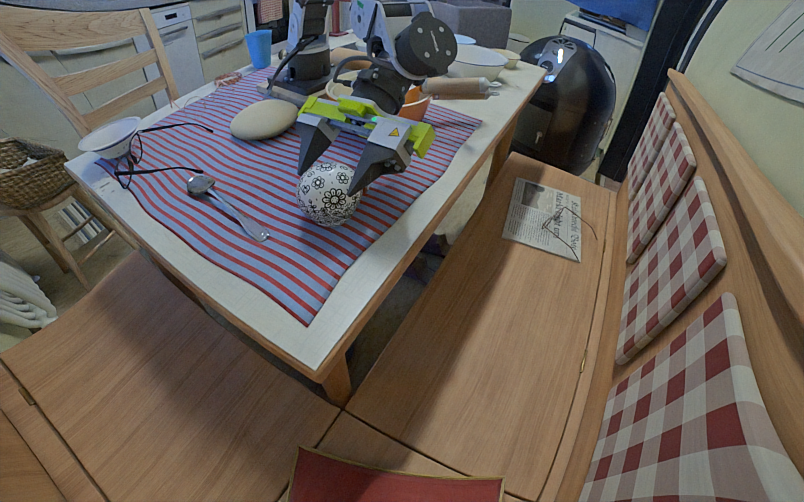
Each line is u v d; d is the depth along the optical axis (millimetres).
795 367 186
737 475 175
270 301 336
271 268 362
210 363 597
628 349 485
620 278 737
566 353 674
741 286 268
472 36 2182
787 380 187
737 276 280
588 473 386
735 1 556
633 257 665
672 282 417
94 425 466
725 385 217
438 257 1403
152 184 450
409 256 400
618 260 808
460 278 793
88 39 729
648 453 280
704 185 417
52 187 851
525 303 756
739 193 301
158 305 667
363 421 569
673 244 458
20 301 873
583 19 1576
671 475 227
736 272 285
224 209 421
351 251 387
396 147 337
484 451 535
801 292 190
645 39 1451
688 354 300
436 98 581
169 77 992
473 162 534
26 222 943
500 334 699
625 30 1525
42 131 1325
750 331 233
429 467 513
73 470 420
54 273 1149
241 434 515
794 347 191
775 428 182
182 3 1645
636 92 1530
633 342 475
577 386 625
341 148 533
